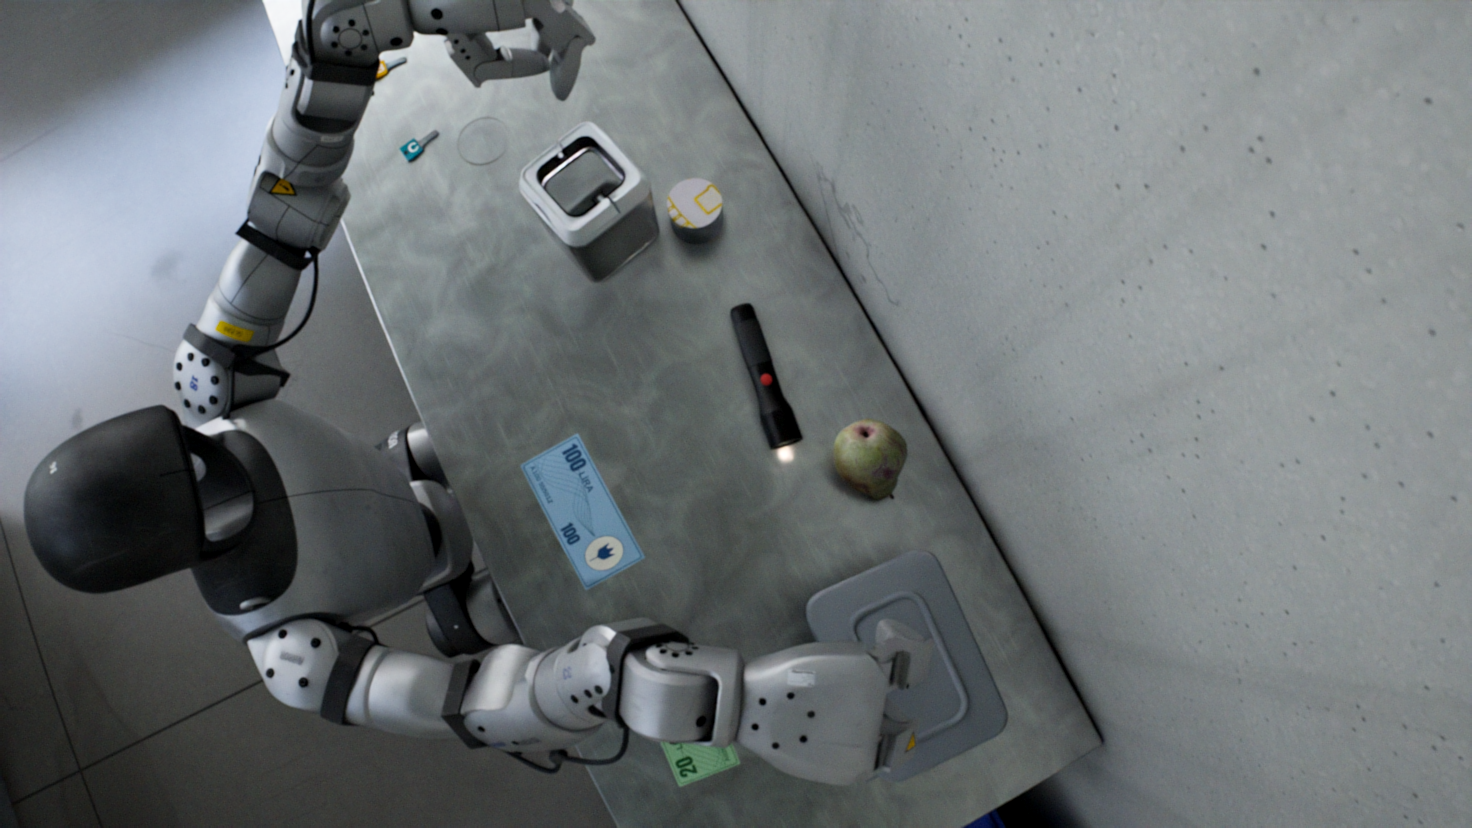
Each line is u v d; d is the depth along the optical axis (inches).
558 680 20.53
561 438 35.19
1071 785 42.00
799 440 34.68
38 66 78.68
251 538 23.95
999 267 22.27
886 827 31.95
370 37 19.21
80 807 63.08
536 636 33.52
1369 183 9.92
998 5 16.07
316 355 71.69
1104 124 14.92
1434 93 8.41
